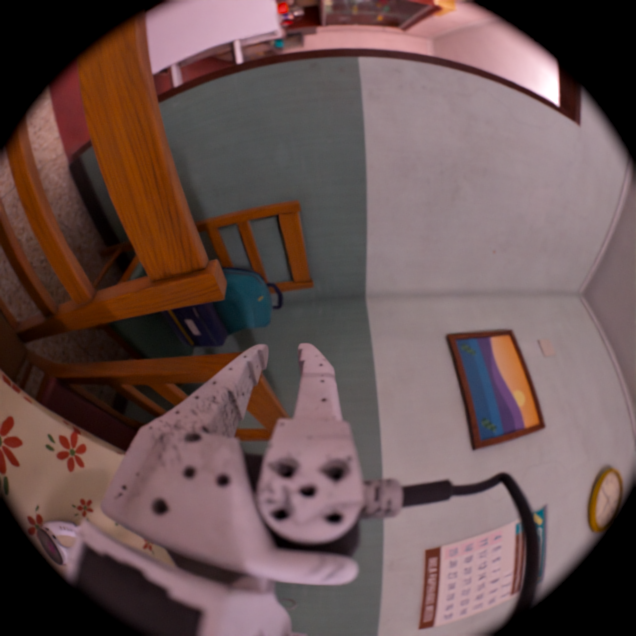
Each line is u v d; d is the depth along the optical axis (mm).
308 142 623
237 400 90
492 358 823
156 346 698
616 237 552
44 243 146
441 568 408
